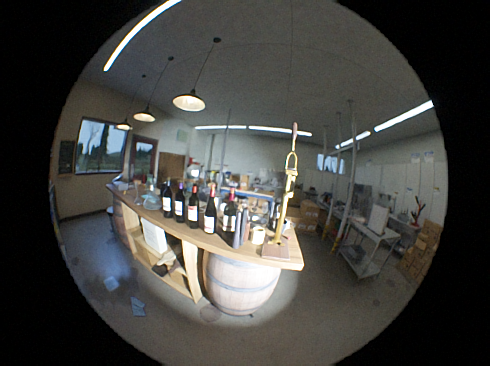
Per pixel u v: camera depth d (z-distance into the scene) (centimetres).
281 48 95.6
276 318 70.1
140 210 73.7
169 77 155.5
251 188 380.8
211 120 428.3
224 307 64.6
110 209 120.0
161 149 355.9
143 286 68.8
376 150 289.8
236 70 158.8
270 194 327.3
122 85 113.0
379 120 154.2
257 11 34.7
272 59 122.5
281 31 63.8
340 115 226.2
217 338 41.1
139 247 99.9
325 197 350.6
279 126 416.7
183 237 62.1
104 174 158.3
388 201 214.4
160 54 84.3
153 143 313.9
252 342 40.3
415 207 88.3
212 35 74.7
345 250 163.2
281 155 562.9
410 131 86.7
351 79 101.3
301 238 259.7
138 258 97.4
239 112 345.3
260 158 585.0
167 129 359.9
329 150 508.6
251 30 68.6
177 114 359.1
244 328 57.5
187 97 97.0
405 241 95.6
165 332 27.5
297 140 541.0
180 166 438.3
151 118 127.7
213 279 65.7
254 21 52.2
